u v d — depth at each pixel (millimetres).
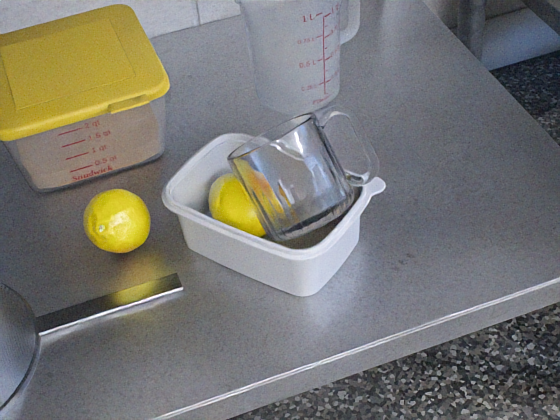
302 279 842
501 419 1038
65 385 810
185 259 908
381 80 1091
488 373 1083
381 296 853
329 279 872
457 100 1052
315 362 806
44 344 845
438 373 1089
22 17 1172
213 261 903
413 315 834
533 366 1085
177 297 873
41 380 816
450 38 1141
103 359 827
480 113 1031
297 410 1069
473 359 1099
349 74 1105
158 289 875
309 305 852
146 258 913
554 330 1120
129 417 781
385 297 851
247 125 1051
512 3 1436
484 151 985
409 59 1116
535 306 868
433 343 849
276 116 1058
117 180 1001
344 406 1067
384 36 1156
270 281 867
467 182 953
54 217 967
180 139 1043
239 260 872
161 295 872
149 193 982
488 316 851
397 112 1045
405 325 826
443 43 1134
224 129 1049
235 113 1069
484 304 837
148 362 821
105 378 812
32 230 956
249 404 811
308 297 859
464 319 841
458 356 1104
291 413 1067
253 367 807
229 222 885
